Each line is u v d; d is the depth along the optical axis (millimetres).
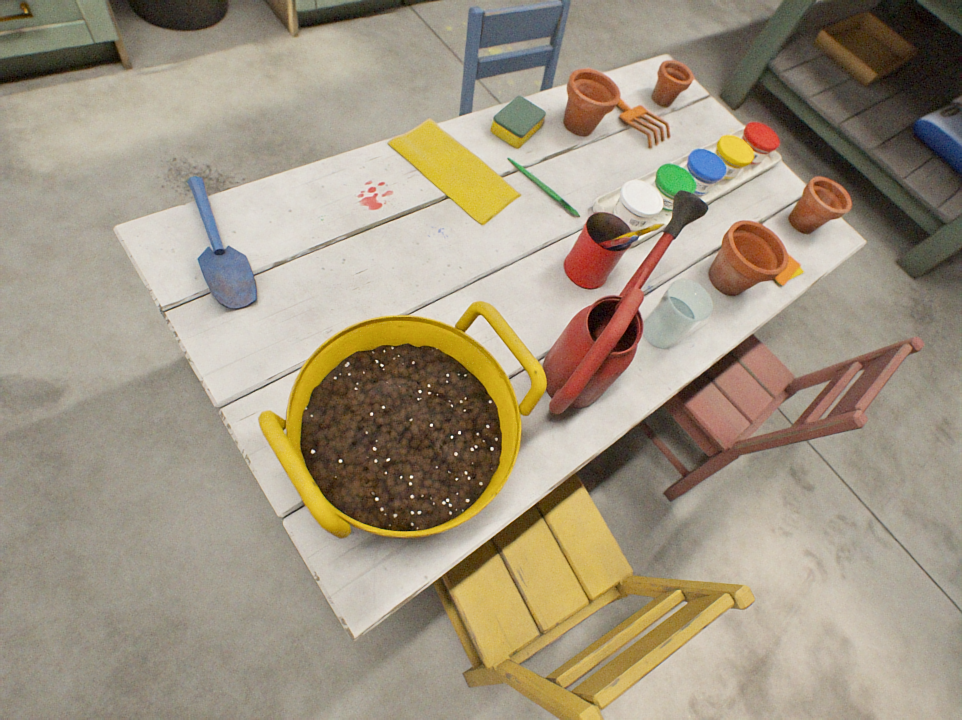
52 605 936
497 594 842
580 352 672
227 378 666
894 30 2408
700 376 1135
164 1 1570
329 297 752
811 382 1141
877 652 1254
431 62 1870
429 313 778
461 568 847
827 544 1356
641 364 825
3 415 1055
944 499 1512
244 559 1039
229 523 1061
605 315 755
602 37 2208
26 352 1119
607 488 1286
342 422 583
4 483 1003
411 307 775
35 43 1341
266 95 1616
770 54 1982
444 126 967
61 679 894
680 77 1136
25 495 1002
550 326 817
